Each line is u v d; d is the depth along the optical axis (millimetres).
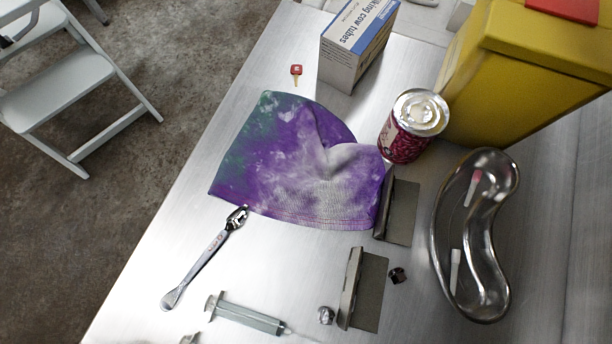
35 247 1302
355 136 507
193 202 462
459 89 391
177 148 1478
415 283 427
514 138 434
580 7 314
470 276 431
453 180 480
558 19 314
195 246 439
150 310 408
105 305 409
